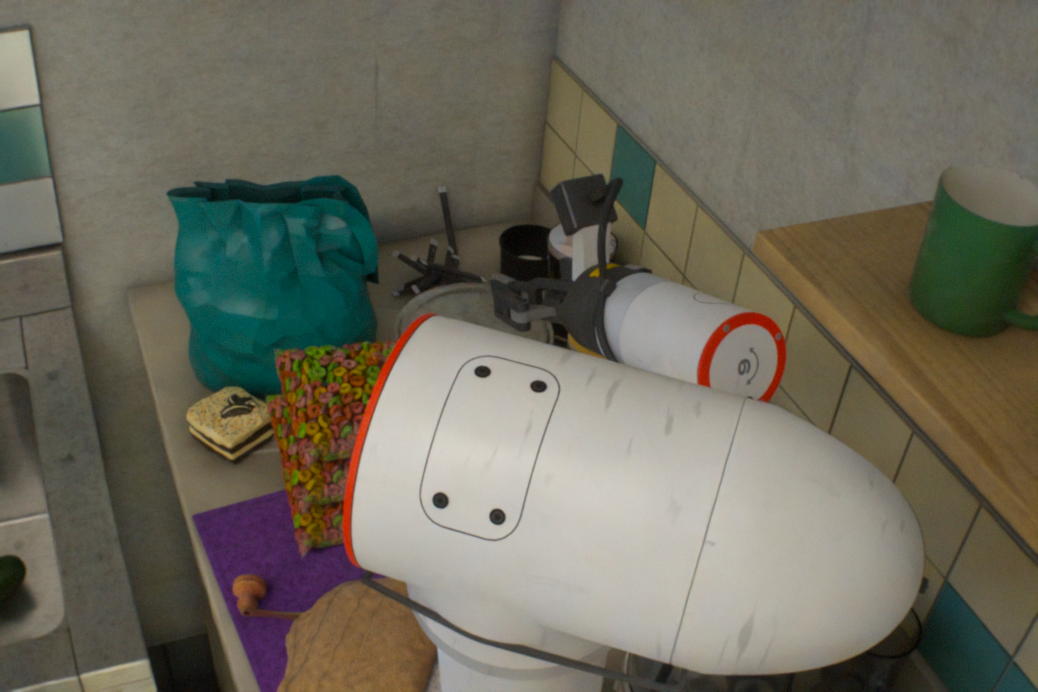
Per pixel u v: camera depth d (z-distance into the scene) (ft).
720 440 1.463
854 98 3.404
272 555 3.941
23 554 4.907
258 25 4.594
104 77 4.450
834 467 1.482
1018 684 3.147
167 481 5.857
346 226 4.251
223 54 4.607
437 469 1.480
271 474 4.260
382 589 1.684
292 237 4.229
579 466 1.452
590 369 1.558
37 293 4.821
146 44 4.443
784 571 1.410
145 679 3.621
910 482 3.469
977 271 2.473
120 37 4.379
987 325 2.560
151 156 4.747
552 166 5.472
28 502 5.022
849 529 1.444
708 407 1.511
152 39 4.441
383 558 1.557
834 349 3.711
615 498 1.436
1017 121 2.819
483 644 1.652
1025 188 2.564
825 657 1.499
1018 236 2.401
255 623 3.708
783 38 3.665
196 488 4.170
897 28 3.160
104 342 5.200
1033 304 2.721
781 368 2.777
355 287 4.353
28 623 4.622
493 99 5.274
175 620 6.509
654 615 1.448
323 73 4.847
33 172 4.535
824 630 1.451
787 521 1.416
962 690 3.391
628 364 2.947
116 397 5.411
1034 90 2.742
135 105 4.579
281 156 5.007
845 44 3.387
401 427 1.495
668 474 1.438
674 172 4.489
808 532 1.420
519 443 1.471
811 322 3.812
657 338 2.796
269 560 3.922
